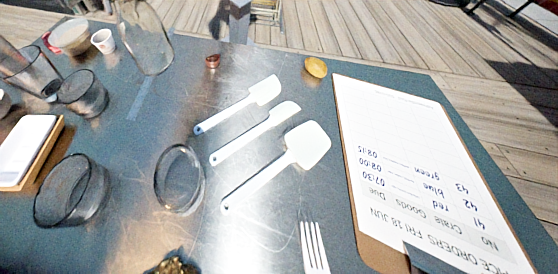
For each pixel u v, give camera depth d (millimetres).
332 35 1635
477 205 295
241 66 526
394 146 359
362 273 258
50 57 605
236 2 862
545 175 884
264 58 541
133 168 367
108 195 339
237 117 424
